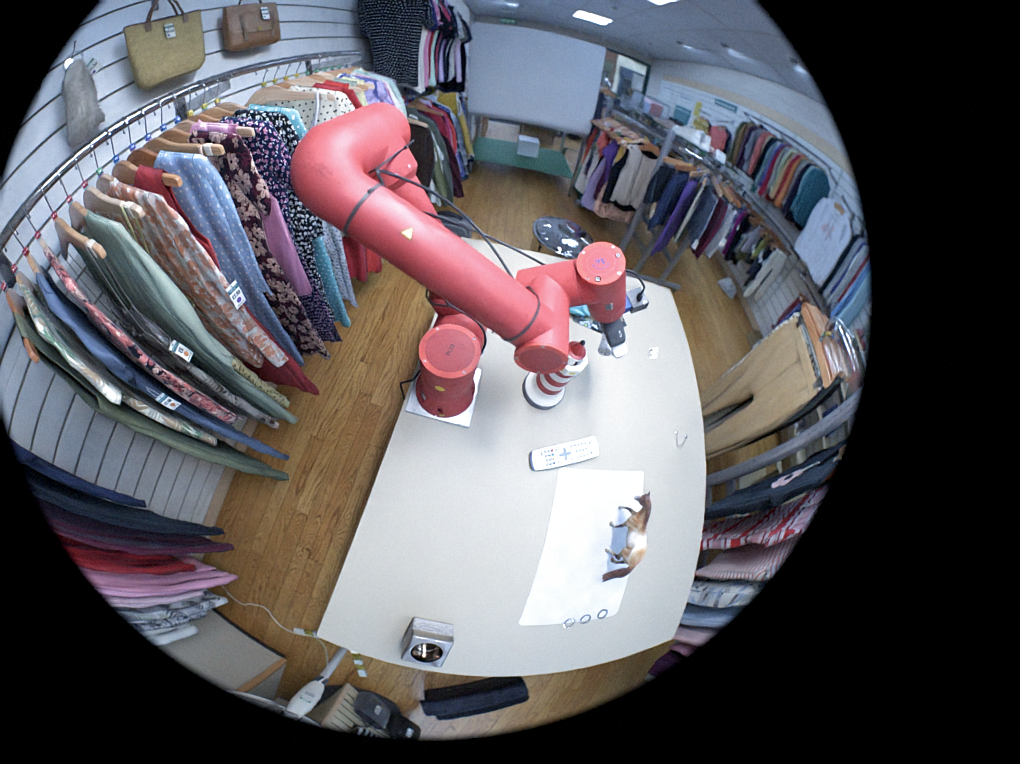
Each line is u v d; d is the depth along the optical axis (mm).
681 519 330
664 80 2825
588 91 1839
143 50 186
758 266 1234
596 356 713
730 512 244
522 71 1924
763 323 1286
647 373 656
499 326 338
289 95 576
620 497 433
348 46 1117
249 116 443
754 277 1293
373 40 1082
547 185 2981
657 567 259
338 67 799
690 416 532
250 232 551
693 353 1396
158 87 343
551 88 1964
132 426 239
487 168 3240
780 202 790
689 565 211
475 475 525
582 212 2588
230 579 359
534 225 1561
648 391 616
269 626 417
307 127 711
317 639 396
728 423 509
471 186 2864
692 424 513
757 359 466
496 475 522
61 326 152
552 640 196
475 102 2326
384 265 2010
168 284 301
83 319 234
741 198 1435
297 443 1160
